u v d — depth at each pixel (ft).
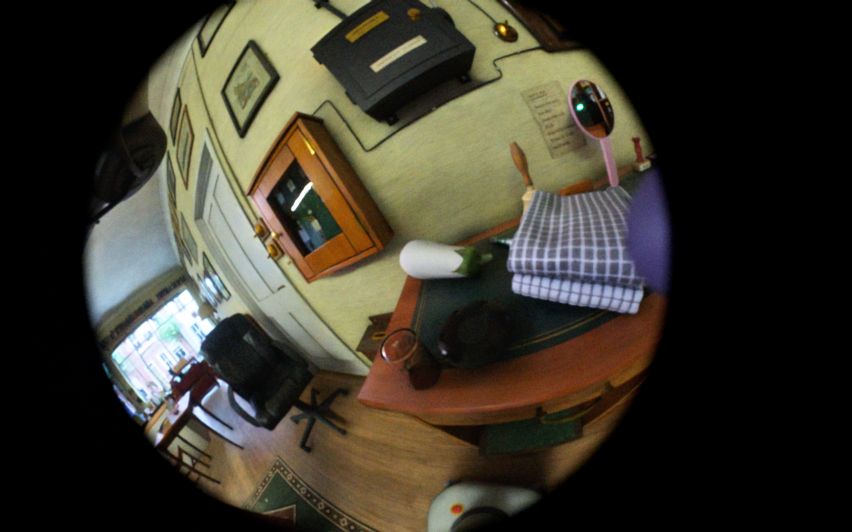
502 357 0.385
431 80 0.733
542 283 0.396
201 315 7.291
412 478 1.221
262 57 0.867
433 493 0.851
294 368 2.910
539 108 0.613
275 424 1.874
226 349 2.833
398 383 0.522
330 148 1.177
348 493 1.123
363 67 0.691
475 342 0.459
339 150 1.284
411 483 1.135
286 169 1.238
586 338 0.220
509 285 0.605
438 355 0.544
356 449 2.084
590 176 0.630
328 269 1.599
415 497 0.865
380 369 0.628
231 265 3.960
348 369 4.193
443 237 1.391
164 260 8.111
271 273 3.211
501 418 0.410
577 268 0.266
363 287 1.985
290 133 1.061
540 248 0.378
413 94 0.858
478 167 1.036
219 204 2.941
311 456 2.062
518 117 0.731
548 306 0.398
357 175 1.372
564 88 0.407
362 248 1.345
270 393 2.598
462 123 0.922
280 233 1.592
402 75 0.669
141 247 4.691
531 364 0.302
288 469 1.690
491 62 0.575
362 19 0.460
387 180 1.327
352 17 0.454
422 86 0.783
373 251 1.323
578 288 0.284
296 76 1.023
